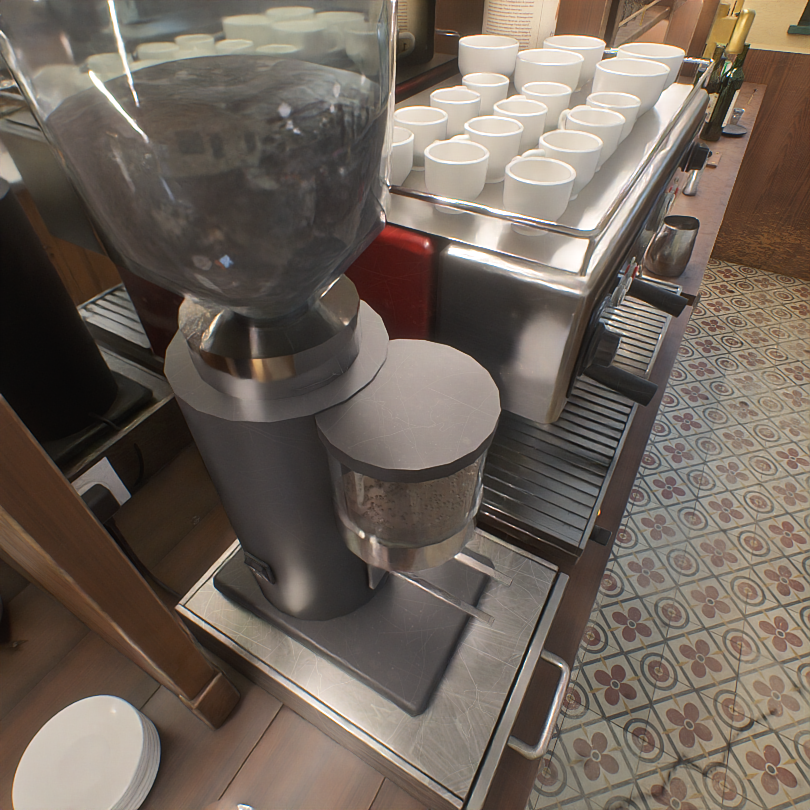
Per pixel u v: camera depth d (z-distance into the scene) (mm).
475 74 693
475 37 822
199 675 520
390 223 502
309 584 486
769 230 2924
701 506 1891
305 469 366
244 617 570
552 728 535
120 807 497
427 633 536
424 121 596
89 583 349
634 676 1482
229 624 565
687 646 1541
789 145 2650
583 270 426
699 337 2603
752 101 2321
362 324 398
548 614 577
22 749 572
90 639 656
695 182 1580
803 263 2939
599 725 1395
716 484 1961
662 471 2004
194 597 586
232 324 339
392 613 551
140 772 515
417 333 556
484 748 484
